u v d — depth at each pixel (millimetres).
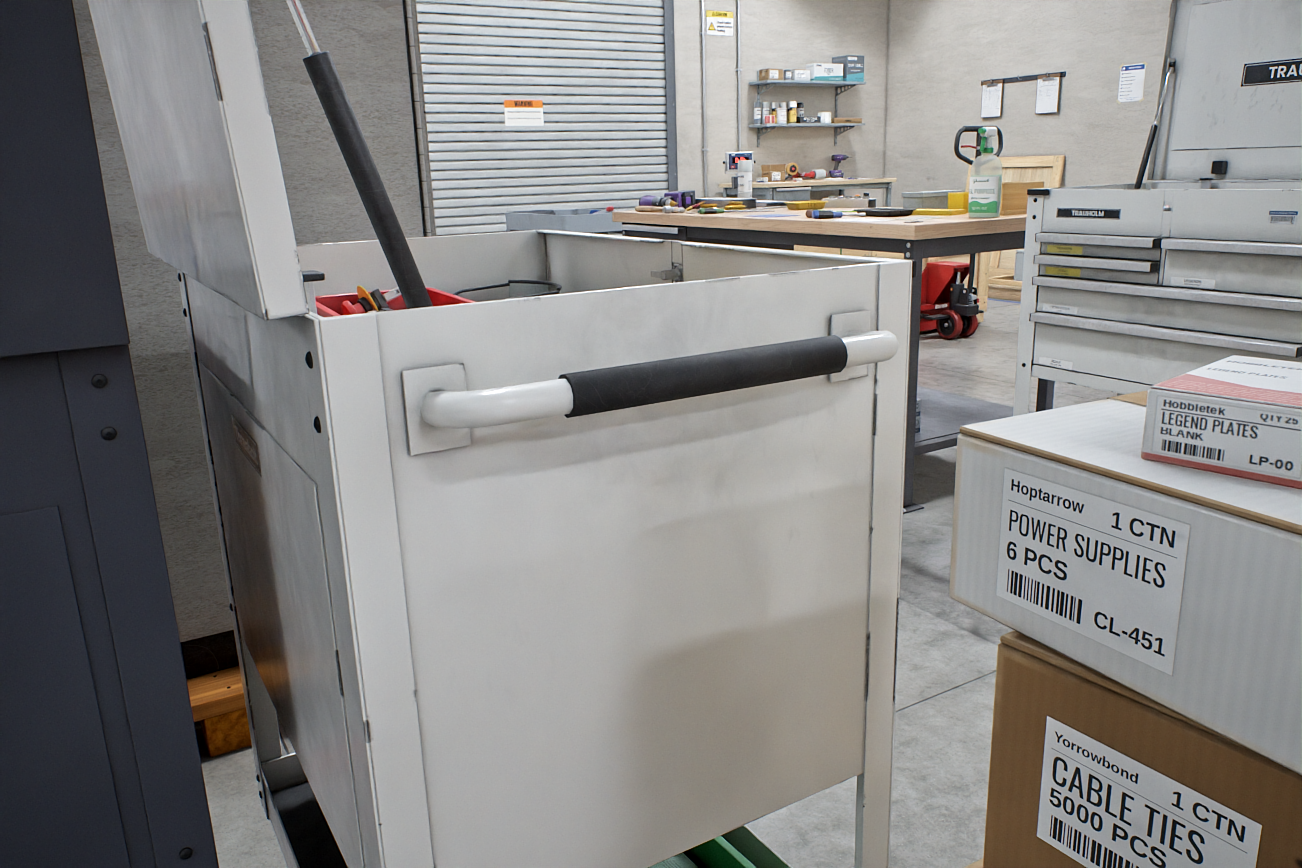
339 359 648
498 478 730
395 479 689
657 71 8637
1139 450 475
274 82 1777
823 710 967
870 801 1030
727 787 921
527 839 814
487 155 8000
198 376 1278
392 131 1903
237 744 1901
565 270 1493
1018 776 514
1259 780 409
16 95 717
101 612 862
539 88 8108
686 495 824
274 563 967
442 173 7841
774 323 834
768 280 821
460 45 7718
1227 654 407
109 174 1676
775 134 9489
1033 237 2739
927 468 3513
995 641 2242
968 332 6017
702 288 789
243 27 579
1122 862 470
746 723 916
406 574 708
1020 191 3165
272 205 607
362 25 1834
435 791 759
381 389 667
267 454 893
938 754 1822
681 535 830
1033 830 512
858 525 938
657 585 828
